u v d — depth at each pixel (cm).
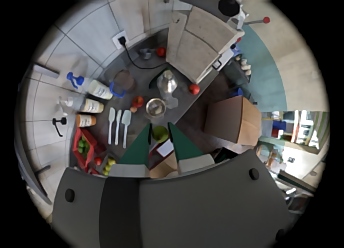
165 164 44.6
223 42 10.4
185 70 34.7
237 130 63.5
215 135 100.8
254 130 66.2
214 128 106.3
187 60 27.3
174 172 45.0
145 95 39.1
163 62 38.4
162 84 23.5
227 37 8.1
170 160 44.8
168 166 45.0
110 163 35.2
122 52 24.3
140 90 38.4
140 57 35.7
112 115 36.2
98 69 20.6
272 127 213.2
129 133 39.6
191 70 31.8
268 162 103.3
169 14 13.7
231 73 119.7
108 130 37.3
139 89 38.3
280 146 77.1
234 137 66.0
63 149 16.1
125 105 37.9
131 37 19.2
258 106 113.2
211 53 16.9
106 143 37.6
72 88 12.9
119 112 36.6
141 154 5.3
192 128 134.5
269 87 58.6
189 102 43.0
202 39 13.7
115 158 37.2
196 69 29.1
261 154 192.3
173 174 43.4
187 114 130.9
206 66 23.7
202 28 9.7
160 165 44.2
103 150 34.6
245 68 65.7
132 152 5.3
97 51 12.7
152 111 37.6
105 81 29.6
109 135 37.0
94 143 32.3
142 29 18.1
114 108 36.9
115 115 37.4
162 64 37.9
